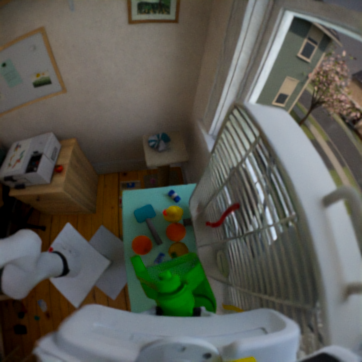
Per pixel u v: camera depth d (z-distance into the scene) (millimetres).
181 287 144
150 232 589
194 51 636
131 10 400
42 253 403
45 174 732
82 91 724
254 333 65
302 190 120
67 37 429
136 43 560
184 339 58
